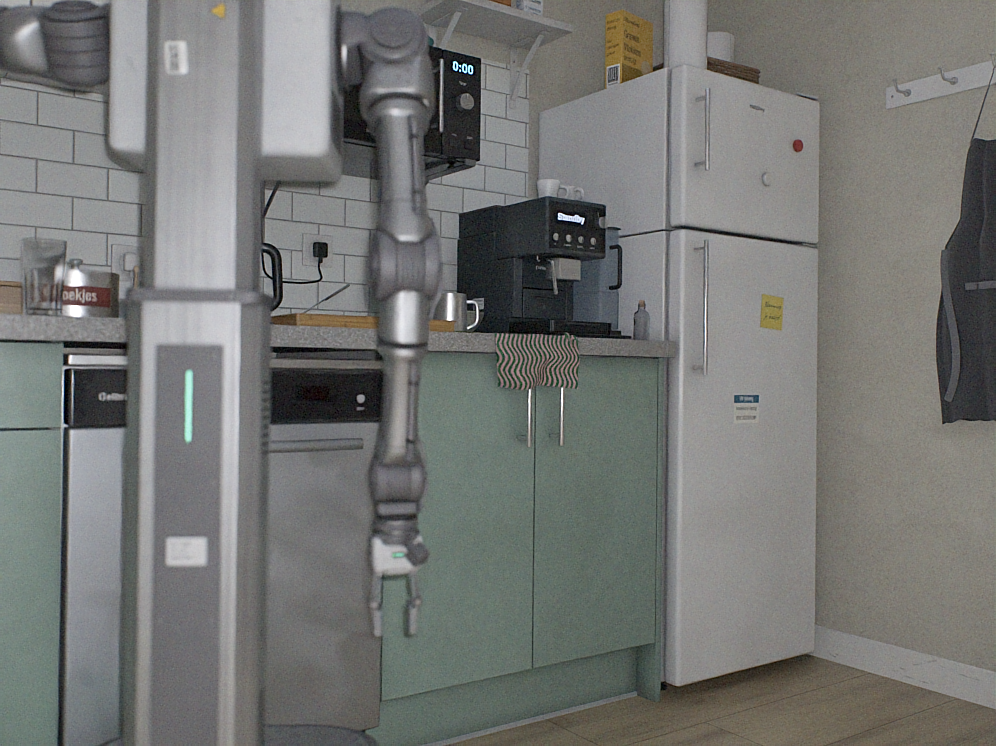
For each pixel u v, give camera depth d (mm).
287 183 2424
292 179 1422
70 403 1573
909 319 2570
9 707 1533
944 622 2478
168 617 1124
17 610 1540
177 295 1127
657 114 2454
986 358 2350
